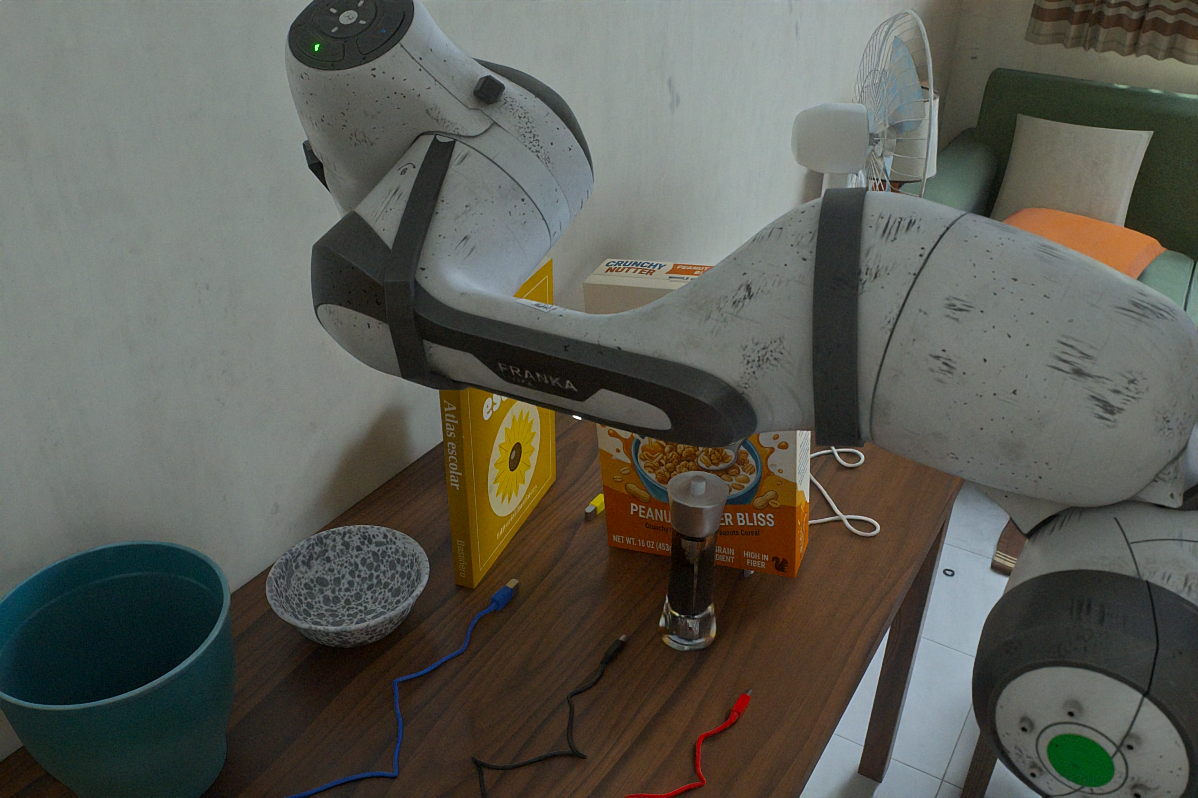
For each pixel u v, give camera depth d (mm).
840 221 420
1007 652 371
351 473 1127
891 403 407
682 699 892
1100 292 378
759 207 1976
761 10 1726
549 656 936
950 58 2994
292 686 901
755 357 425
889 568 1048
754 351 424
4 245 714
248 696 890
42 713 662
